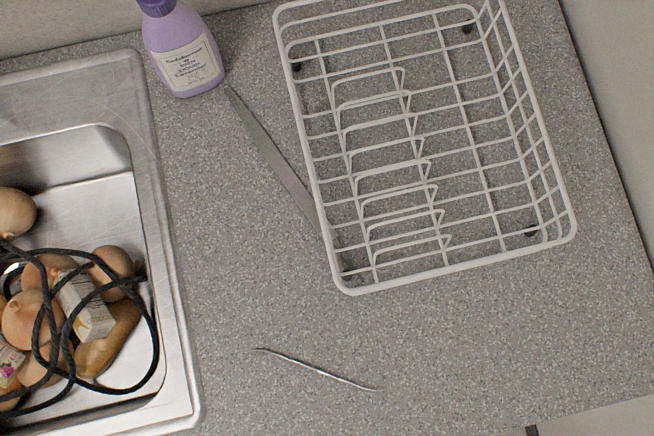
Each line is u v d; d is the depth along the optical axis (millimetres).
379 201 870
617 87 845
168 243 854
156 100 903
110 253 955
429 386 816
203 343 828
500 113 898
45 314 889
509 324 833
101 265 935
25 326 879
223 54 919
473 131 892
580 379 818
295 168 881
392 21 904
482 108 900
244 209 868
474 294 842
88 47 922
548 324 833
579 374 819
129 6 873
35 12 838
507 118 871
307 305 839
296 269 850
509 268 849
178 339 827
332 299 841
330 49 920
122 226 1037
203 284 845
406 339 829
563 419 1366
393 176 878
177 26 741
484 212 866
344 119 896
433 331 831
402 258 853
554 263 851
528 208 868
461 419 807
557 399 812
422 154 885
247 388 816
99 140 943
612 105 868
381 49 920
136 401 967
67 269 963
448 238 778
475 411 809
